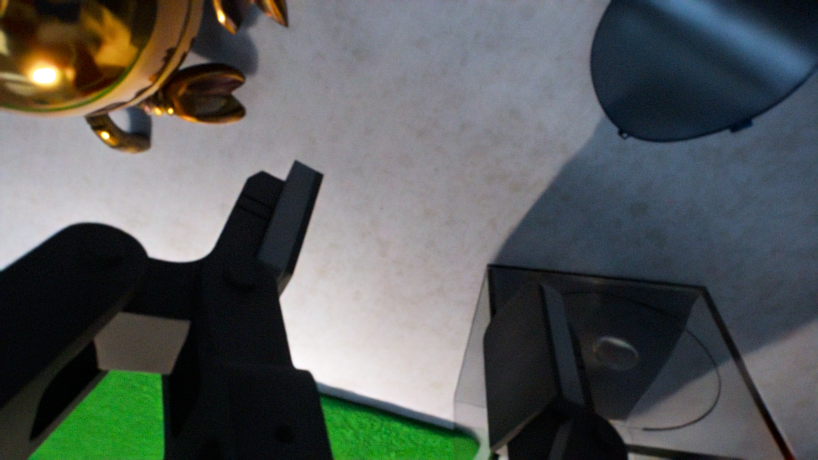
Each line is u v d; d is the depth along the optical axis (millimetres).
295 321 247
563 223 205
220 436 75
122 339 91
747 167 188
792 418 259
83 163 207
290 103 186
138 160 204
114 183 211
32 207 221
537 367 126
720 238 204
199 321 89
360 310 240
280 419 75
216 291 90
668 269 214
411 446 291
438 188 200
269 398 76
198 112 177
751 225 200
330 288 234
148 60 143
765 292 218
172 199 213
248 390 75
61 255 81
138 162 204
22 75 137
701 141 183
